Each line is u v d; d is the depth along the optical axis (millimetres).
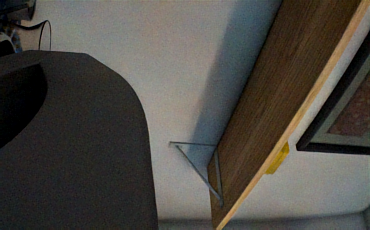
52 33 571
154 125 816
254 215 1332
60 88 70
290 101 522
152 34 605
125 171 51
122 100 71
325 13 419
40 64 87
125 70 668
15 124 84
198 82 714
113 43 611
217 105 777
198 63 671
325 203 1347
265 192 1168
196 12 575
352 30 372
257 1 561
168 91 728
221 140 870
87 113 63
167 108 771
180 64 670
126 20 574
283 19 553
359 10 346
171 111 780
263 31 616
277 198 1224
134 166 53
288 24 534
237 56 663
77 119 60
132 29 591
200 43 631
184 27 599
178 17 580
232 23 598
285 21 545
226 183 806
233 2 562
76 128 58
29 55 97
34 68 87
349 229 1471
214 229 868
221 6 568
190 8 567
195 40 625
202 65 676
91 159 52
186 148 896
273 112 582
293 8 516
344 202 1383
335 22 395
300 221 1434
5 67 78
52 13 536
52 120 58
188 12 573
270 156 593
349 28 370
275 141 567
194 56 656
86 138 56
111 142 57
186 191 1101
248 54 661
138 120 65
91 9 545
